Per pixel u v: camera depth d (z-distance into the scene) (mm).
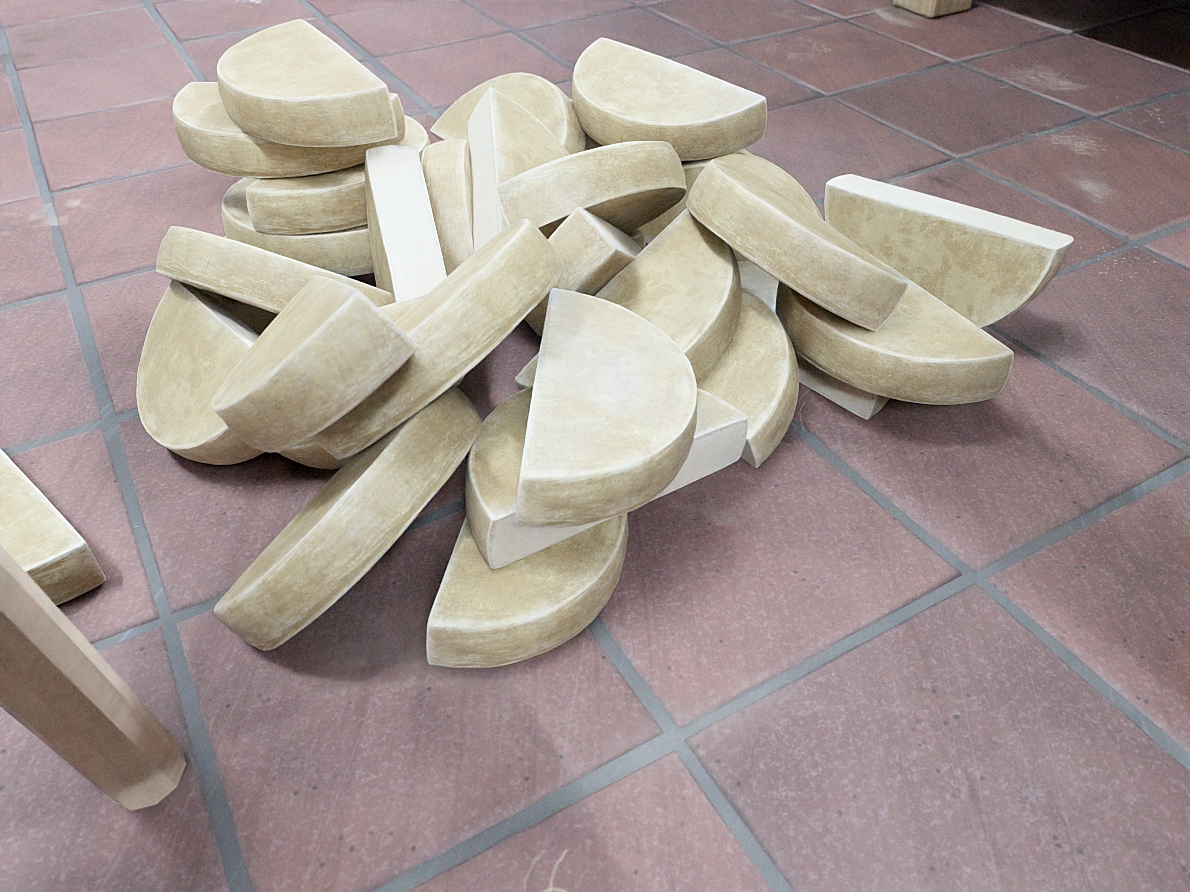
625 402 377
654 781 342
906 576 412
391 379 355
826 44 939
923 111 805
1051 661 377
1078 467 463
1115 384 512
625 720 361
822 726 357
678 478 419
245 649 389
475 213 530
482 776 344
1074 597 402
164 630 399
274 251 541
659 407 377
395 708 366
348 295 311
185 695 375
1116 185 693
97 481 469
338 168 533
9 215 687
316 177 529
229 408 333
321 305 336
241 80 496
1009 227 500
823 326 463
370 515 343
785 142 760
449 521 443
